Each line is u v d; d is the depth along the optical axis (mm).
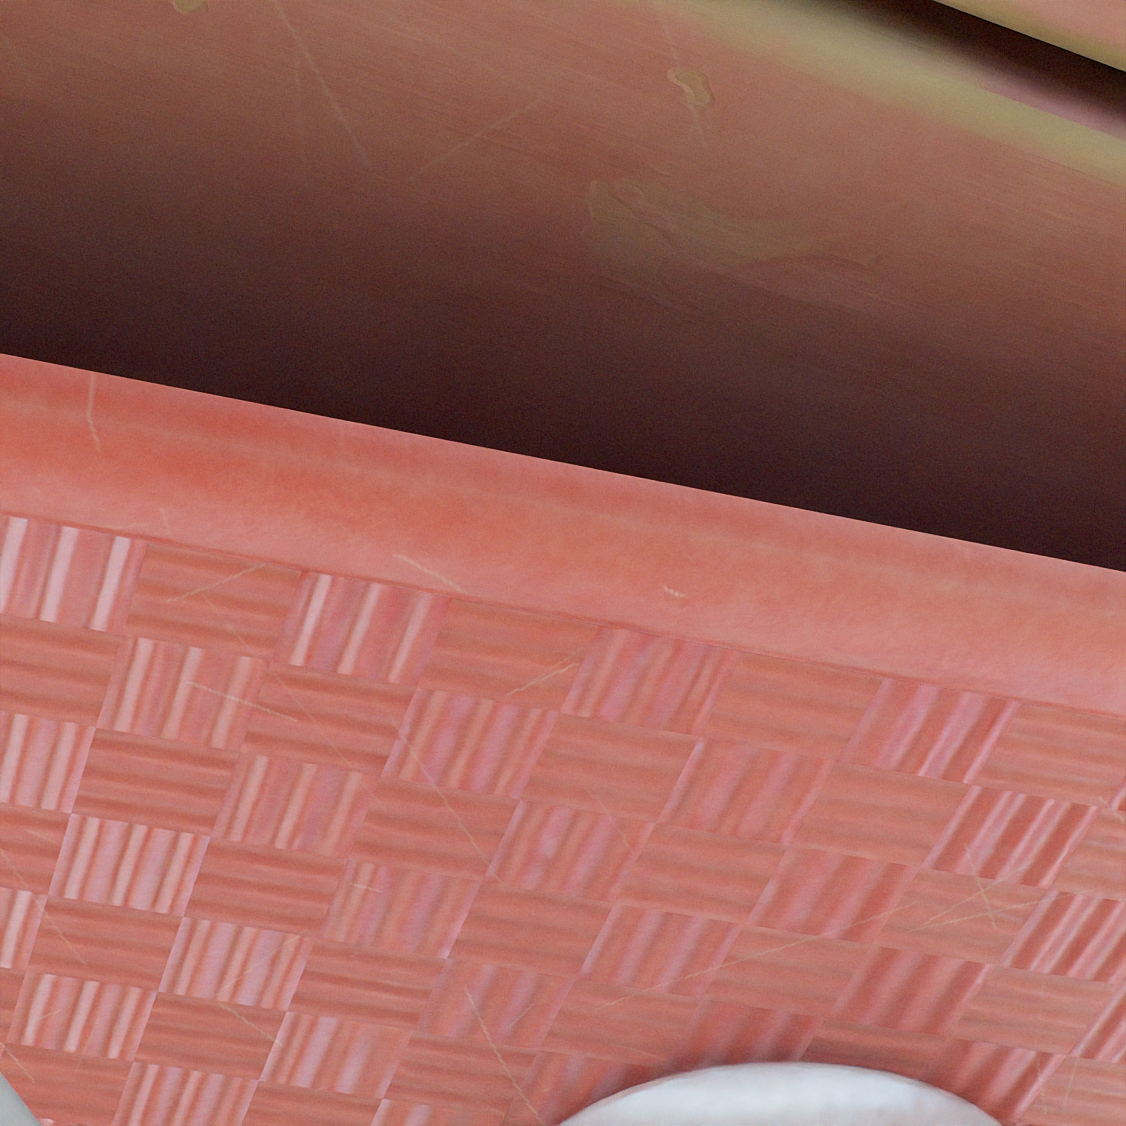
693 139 217
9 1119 78
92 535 241
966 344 231
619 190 220
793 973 285
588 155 218
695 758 262
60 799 265
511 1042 293
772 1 210
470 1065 296
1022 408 236
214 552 215
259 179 219
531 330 230
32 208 221
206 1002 288
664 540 211
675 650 252
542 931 280
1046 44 220
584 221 222
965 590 215
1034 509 245
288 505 208
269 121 215
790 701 257
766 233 223
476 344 231
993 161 219
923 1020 291
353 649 251
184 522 209
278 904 277
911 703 257
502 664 253
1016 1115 304
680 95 214
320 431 205
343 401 235
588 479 209
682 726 259
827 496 243
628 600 216
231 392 234
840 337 231
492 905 277
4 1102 78
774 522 212
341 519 209
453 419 237
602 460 240
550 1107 302
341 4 208
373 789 265
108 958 282
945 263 226
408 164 218
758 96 214
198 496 208
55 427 203
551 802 266
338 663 253
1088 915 279
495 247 224
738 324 230
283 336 230
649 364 233
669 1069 297
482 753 261
